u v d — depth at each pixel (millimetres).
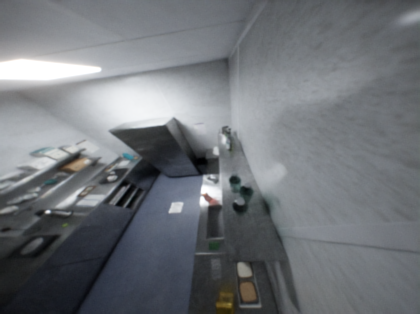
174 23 390
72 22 315
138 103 1551
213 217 1370
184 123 1864
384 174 130
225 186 768
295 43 231
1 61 501
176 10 324
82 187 1813
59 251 1149
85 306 1263
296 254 369
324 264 249
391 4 106
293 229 359
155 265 1488
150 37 465
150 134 1573
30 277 960
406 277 125
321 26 174
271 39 315
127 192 2131
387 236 134
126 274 1447
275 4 274
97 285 1393
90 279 1345
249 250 471
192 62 1129
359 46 133
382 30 114
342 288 212
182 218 1973
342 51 151
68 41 411
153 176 2751
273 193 488
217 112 1715
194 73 1283
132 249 1670
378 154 132
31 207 1220
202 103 1586
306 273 328
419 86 98
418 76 98
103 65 791
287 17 241
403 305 131
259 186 711
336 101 169
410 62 101
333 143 184
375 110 129
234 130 1645
